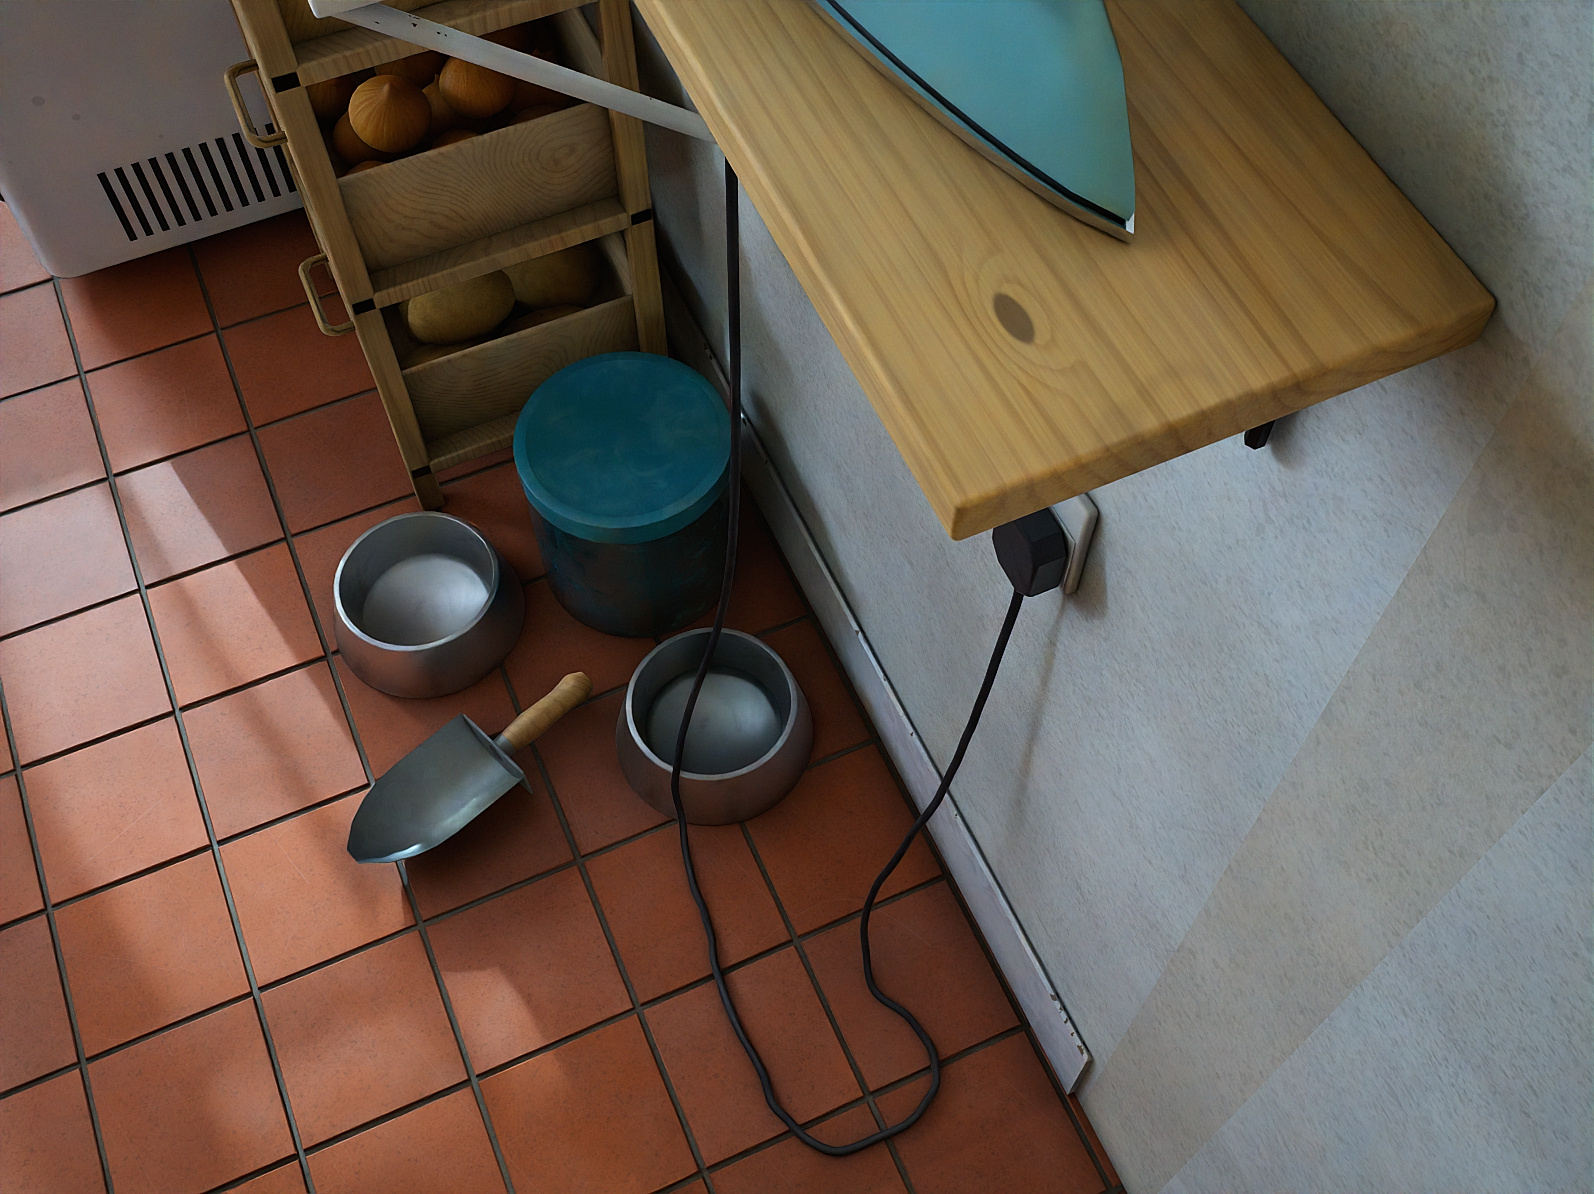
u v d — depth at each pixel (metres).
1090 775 1.062
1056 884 1.218
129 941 1.454
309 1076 1.392
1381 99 0.550
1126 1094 1.244
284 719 1.568
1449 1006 0.730
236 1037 1.409
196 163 1.745
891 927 1.460
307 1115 1.376
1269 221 0.548
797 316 1.321
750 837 1.508
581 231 1.456
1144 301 0.530
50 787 1.531
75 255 1.775
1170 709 0.902
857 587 1.456
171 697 1.583
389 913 1.468
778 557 1.663
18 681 1.588
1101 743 1.022
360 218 1.369
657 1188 1.346
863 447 1.279
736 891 1.478
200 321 1.823
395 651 1.529
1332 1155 0.914
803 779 1.535
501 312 1.602
